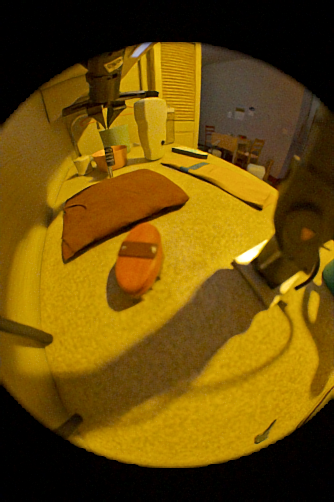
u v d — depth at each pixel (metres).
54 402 0.063
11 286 0.104
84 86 0.223
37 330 0.095
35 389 0.055
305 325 0.125
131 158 0.491
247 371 0.107
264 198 0.280
